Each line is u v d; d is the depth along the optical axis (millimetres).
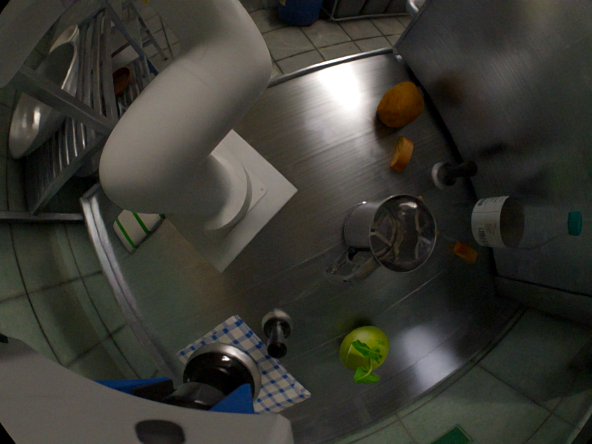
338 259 418
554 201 236
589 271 163
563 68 110
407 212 371
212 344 151
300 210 431
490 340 366
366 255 345
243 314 419
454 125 421
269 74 164
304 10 1147
